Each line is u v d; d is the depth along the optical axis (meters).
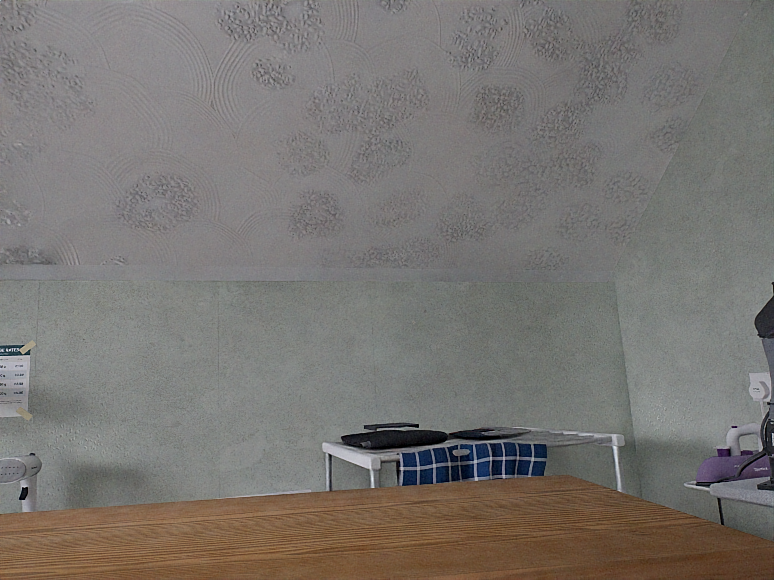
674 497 2.094
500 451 1.447
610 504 0.751
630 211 2.220
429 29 1.617
